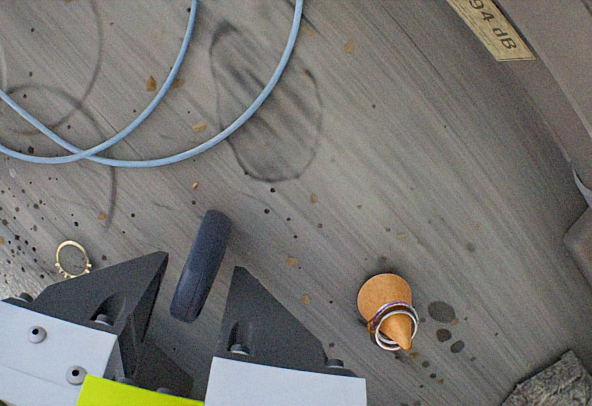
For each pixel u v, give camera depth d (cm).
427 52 19.6
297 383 11.5
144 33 18.7
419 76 19.9
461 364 23.9
